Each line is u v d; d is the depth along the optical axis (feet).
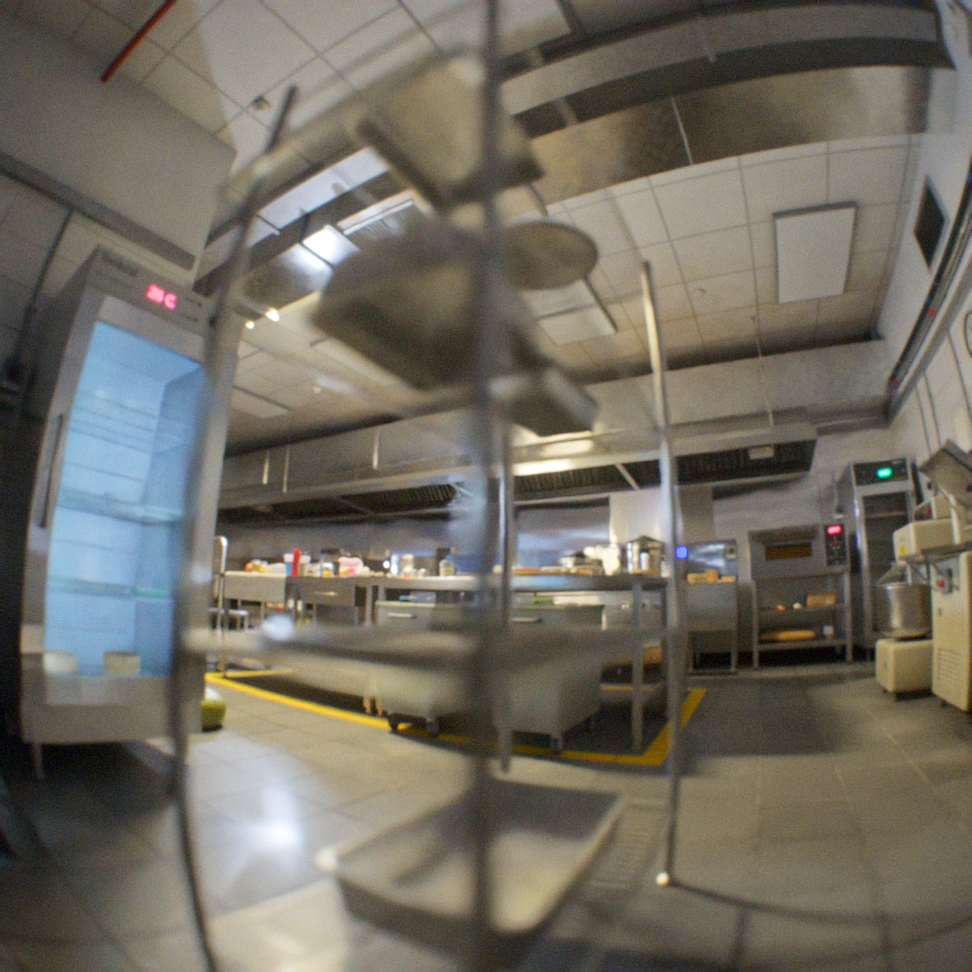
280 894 2.741
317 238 10.061
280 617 21.684
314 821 4.140
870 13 4.200
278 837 3.674
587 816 2.940
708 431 16.248
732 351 17.009
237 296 11.895
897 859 2.392
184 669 1.732
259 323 15.463
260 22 5.867
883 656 7.736
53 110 4.972
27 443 4.379
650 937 2.343
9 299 4.914
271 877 2.959
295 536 26.811
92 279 4.528
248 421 24.581
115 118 6.116
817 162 8.406
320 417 24.152
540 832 2.933
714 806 4.413
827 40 5.371
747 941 2.063
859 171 8.328
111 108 5.999
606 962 2.129
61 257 5.624
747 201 9.940
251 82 7.053
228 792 4.490
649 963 2.056
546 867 2.439
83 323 4.398
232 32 5.930
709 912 2.518
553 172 8.371
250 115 7.792
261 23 5.891
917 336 10.183
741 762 5.679
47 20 3.924
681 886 2.950
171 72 6.395
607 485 18.804
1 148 4.277
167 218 7.311
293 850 3.477
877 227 9.872
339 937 2.334
